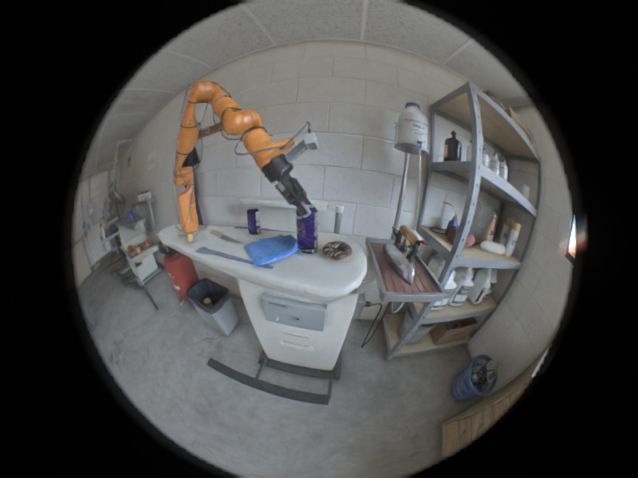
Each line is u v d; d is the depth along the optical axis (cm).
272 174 33.6
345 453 21.6
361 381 73.6
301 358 74.4
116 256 115.2
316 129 73.1
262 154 28.0
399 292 38.1
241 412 41.7
